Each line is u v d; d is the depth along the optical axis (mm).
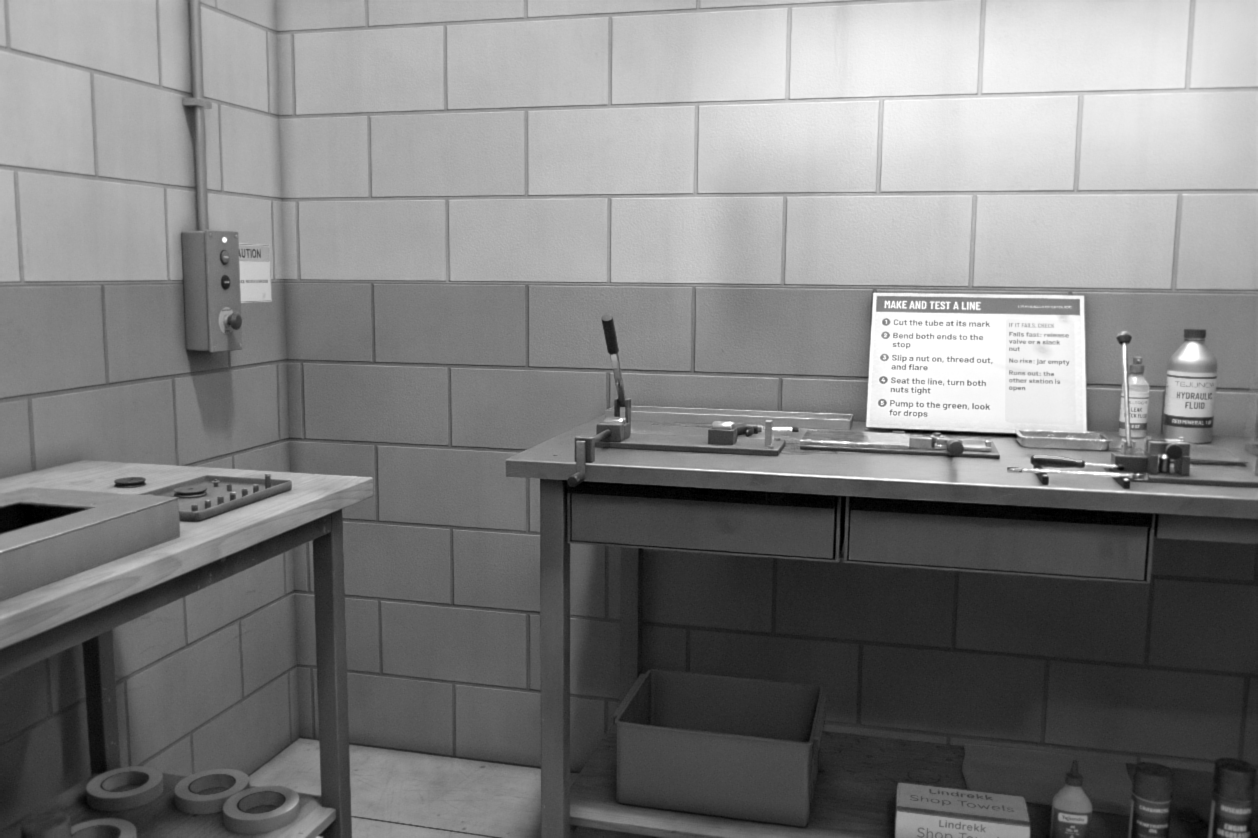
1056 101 2266
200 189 2384
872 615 2497
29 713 1995
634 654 2562
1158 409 2292
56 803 1973
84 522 1342
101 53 2105
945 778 2238
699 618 2601
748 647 2580
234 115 2530
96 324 2125
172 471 1991
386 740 2856
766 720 2323
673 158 2479
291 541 1772
